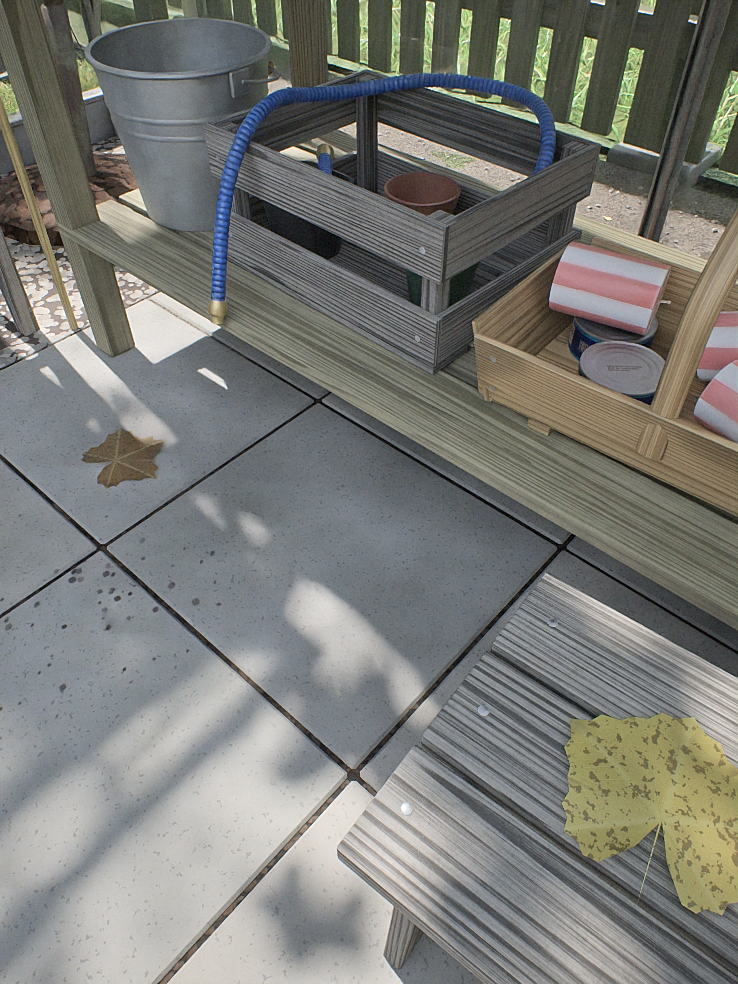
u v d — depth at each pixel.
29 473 0.995
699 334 0.533
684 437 0.596
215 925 0.626
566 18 1.601
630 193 1.601
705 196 1.593
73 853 0.662
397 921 0.500
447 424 0.738
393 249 0.727
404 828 0.408
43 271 1.359
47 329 1.230
